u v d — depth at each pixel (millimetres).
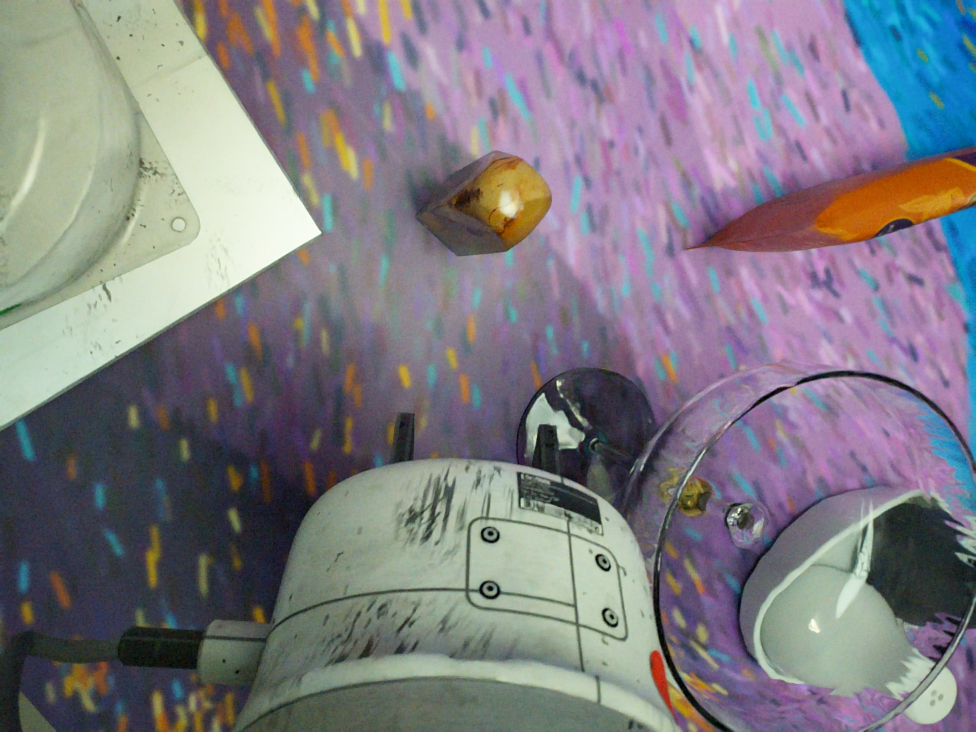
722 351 375
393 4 316
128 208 280
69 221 218
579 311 353
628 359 362
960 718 442
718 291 371
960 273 408
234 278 302
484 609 126
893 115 387
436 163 328
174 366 309
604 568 141
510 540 138
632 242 356
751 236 326
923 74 389
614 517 156
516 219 249
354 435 331
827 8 370
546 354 351
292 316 319
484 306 340
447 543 136
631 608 140
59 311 287
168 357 308
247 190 300
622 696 110
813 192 320
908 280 400
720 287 371
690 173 360
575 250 349
